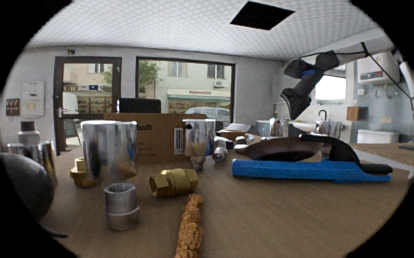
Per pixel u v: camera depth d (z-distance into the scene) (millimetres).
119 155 183
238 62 3310
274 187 251
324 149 426
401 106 1497
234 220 168
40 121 2603
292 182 269
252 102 3472
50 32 1975
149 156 369
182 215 160
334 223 154
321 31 2093
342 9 1495
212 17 1906
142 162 366
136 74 2984
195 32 2313
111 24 1996
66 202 184
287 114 3116
